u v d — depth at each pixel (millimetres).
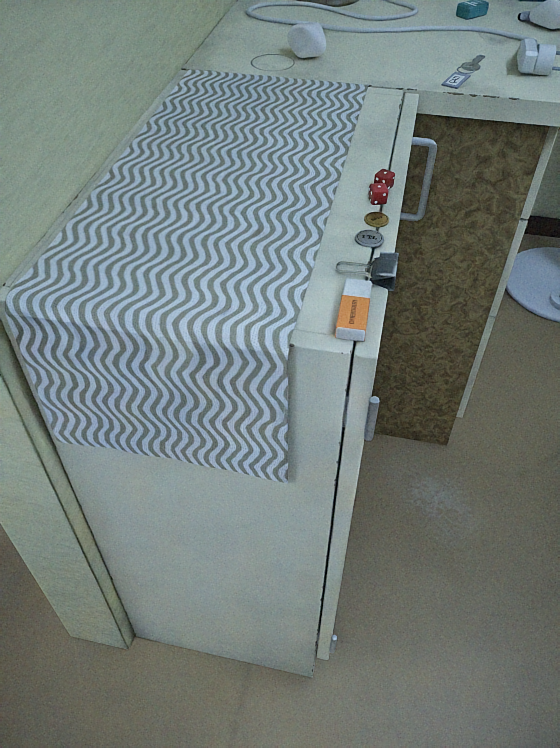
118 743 932
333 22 962
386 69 838
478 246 957
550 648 1025
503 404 1382
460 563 1127
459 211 923
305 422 541
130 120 723
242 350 484
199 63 852
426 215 939
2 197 513
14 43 498
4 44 486
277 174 648
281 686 986
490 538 1160
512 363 1468
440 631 1044
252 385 508
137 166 661
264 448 565
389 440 1315
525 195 884
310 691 981
